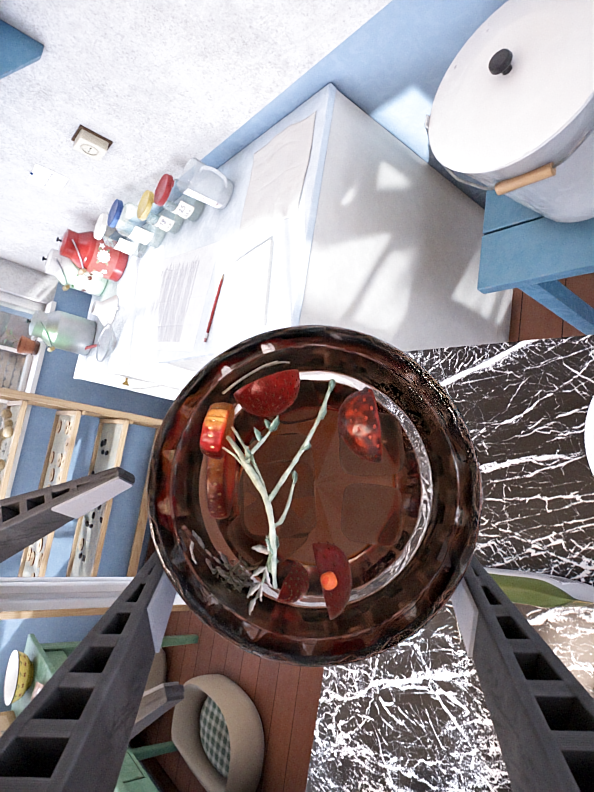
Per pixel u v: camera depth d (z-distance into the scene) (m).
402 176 1.186
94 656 0.108
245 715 1.883
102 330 1.800
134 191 1.620
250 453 0.127
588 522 0.439
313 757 0.617
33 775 0.091
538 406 0.496
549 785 0.079
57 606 0.396
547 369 0.498
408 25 0.891
